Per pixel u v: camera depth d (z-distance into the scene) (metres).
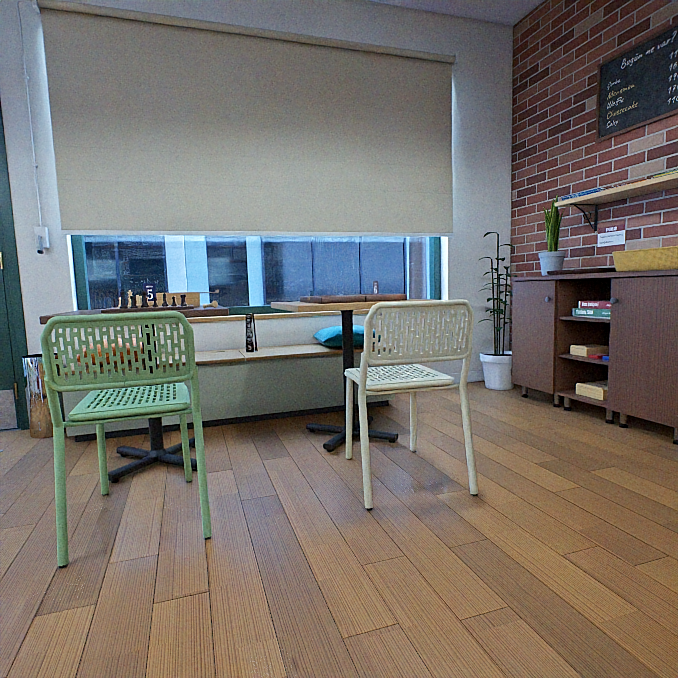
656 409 2.291
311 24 3.174
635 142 2.744
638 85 2.692
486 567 1.332
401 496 1.801
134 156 2.880
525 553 1.395
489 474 1.982
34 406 2.664
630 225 2.811
